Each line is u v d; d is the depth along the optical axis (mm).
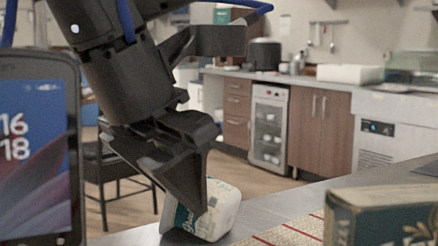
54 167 242
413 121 2662
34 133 233
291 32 4419
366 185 543
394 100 2752
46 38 3296
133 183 3639
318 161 3489
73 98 236
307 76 3903
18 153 233
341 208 228
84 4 288
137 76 313
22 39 8901
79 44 302
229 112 4382
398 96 2727
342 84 3238
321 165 3467
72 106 237
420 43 3343
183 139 295
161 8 314
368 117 2978
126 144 380
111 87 312
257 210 459
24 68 224
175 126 297
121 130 338
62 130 239
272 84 4073
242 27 359
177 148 304
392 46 3534
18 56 221
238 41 359
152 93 321
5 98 224
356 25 3790
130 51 307
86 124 5893
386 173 593
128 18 289
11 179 235
